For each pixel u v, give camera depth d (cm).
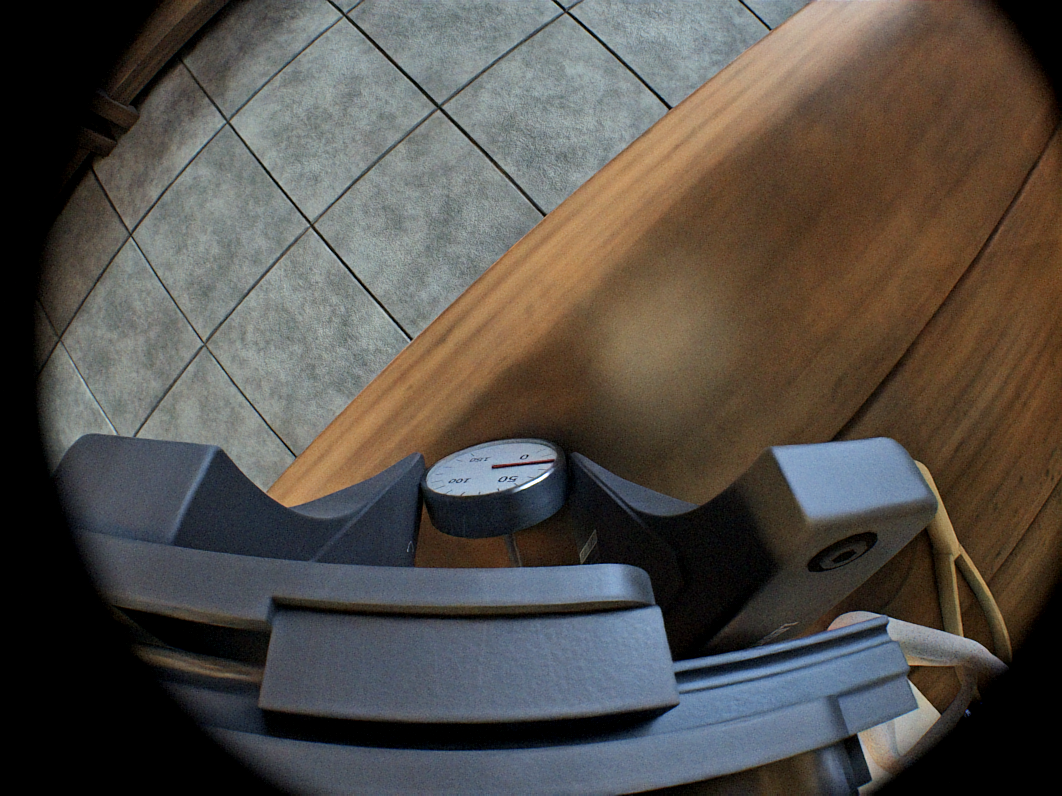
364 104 87.5
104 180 82.5
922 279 18.0
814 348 17.6
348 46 87.0
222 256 85.7
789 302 17.5
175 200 84.4
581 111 90.9
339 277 87.7
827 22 17.7
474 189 89.5
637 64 91.6
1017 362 18.6
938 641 14.1
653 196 17.1
